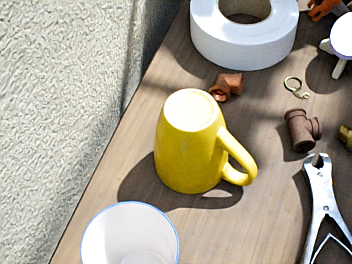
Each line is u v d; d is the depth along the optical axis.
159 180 0.626
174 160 0.567
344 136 0.631
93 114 0.644
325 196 0.585
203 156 0.559
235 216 0.596
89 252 0.477
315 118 0.640
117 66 0.678
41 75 0.489
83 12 0.537
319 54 0.738
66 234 0.588
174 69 0.727
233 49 0.691
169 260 0.535
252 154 0.643
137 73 0.764
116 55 0.664
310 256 0.544
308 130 0.633
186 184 0.595
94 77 0.615
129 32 0.685
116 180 0.628
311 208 0.589
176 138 0.544
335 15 0.786
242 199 0.608
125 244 0.543
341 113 0.676
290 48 0.735
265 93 0.698
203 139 0.543
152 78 0.719
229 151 0.560
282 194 0.610
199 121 0.544
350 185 0.613
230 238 0.580
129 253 0.562
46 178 0.560
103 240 0.506
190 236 0.583
